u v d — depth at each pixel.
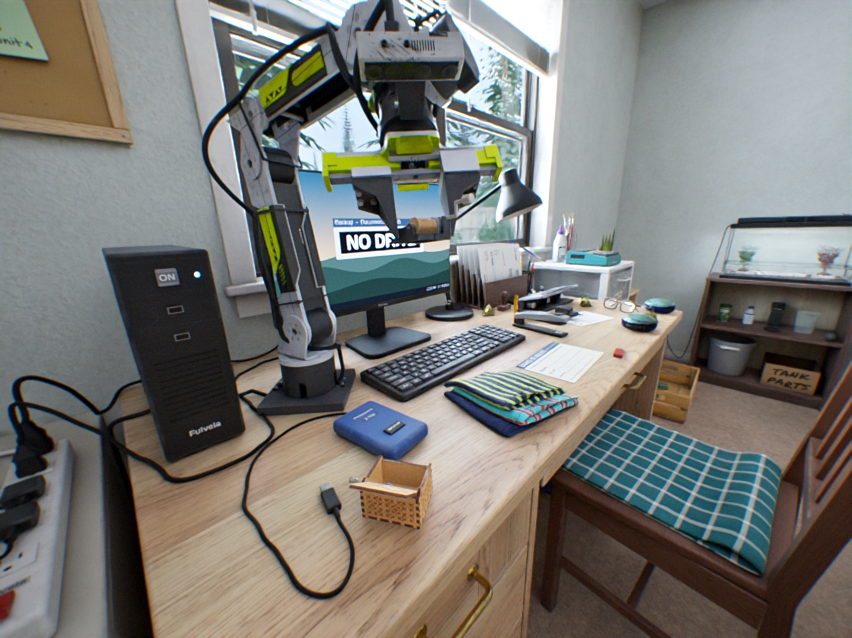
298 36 0.796
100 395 0.632
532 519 0.515
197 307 0.415
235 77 0.767
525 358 0.744
